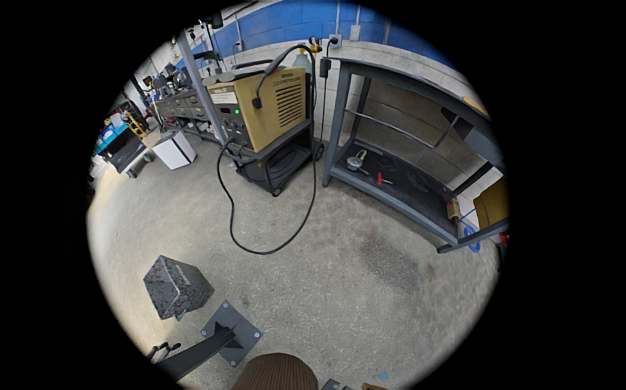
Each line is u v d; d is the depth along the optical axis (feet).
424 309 1.860
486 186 1.863
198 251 2.780
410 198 2.564
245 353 1.661
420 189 2.664
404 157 3.443
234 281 2.456
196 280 2.053
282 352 1.728
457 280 1.999
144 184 4.349
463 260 2.227
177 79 2.938
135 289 2.039
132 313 1.653
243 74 1.127
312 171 4.010
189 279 1.874
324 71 1.433
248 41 2.678
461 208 2.908
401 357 1.407
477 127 0.676
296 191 3.622
